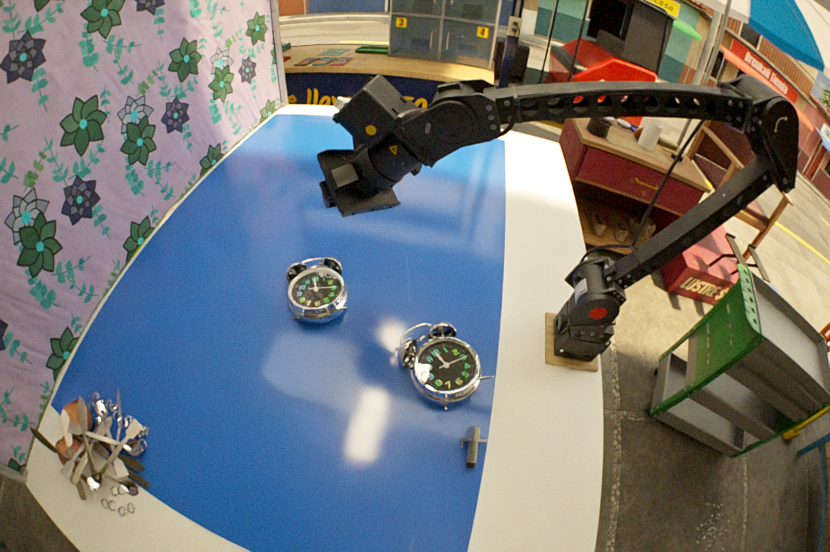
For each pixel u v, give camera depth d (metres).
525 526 0.408
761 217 1.298
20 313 0.350
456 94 0.307
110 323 0.570
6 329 0.309
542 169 1.021
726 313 0.911
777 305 0.783
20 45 0.165
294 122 1.149
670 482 1.035
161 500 0.373
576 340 0.542
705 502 0.927
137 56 0.498
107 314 0.583
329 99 1.522
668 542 0.847
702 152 1.567
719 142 1.283
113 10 0.351
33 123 0.291
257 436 0.477
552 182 0.976
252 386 0.531
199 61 0.720
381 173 0.393
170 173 0.780
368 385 0.551
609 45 2.685
